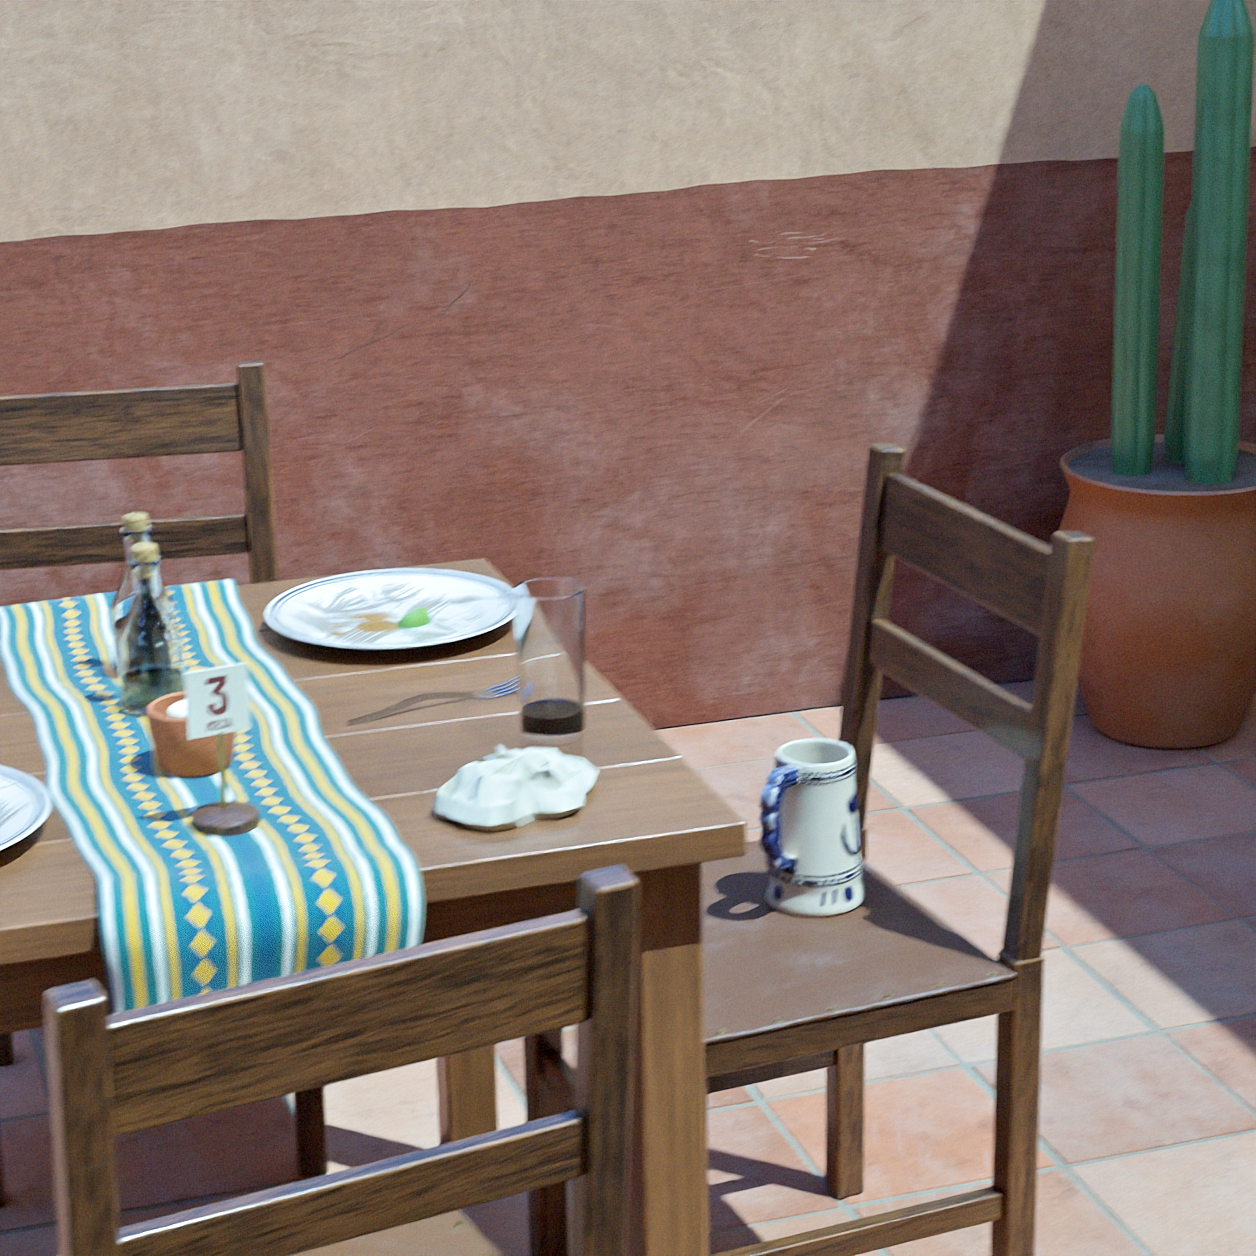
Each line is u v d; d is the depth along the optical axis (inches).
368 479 178.17
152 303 170.54
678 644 188.47
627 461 183.41
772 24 177.81
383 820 96.31
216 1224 74.70
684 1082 99.39
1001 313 188.83
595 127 176.13
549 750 98.38
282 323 173.45
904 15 180.44
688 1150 100.28
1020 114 185.03
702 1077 99.59
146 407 137.08
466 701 107.85
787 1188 131.04
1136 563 178.13
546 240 177.25
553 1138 79.02
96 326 169.87
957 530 114.60
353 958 91.13
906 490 118.33
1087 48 185.16
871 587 121.23
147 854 93.81
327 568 179.05
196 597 120.19
